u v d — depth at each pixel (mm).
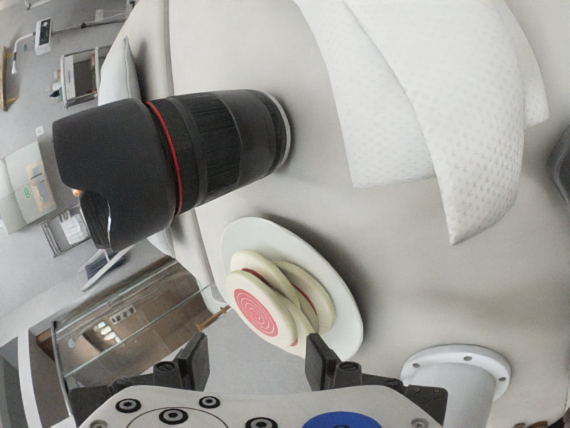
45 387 768
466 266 118
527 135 66
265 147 146
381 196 146
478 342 121
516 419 81
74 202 1746
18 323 1045
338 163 158
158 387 55
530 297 83
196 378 90
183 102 111
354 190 158
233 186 147
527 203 77
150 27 260
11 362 767
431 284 141
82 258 1918
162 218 107
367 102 68
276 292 208
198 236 445
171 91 314
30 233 1364
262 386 1046
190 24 195
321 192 179
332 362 93
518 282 90
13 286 1182
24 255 1314
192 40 204
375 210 153
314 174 176
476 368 114
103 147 74
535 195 72
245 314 246
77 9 968
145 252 2230
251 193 238
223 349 1270
